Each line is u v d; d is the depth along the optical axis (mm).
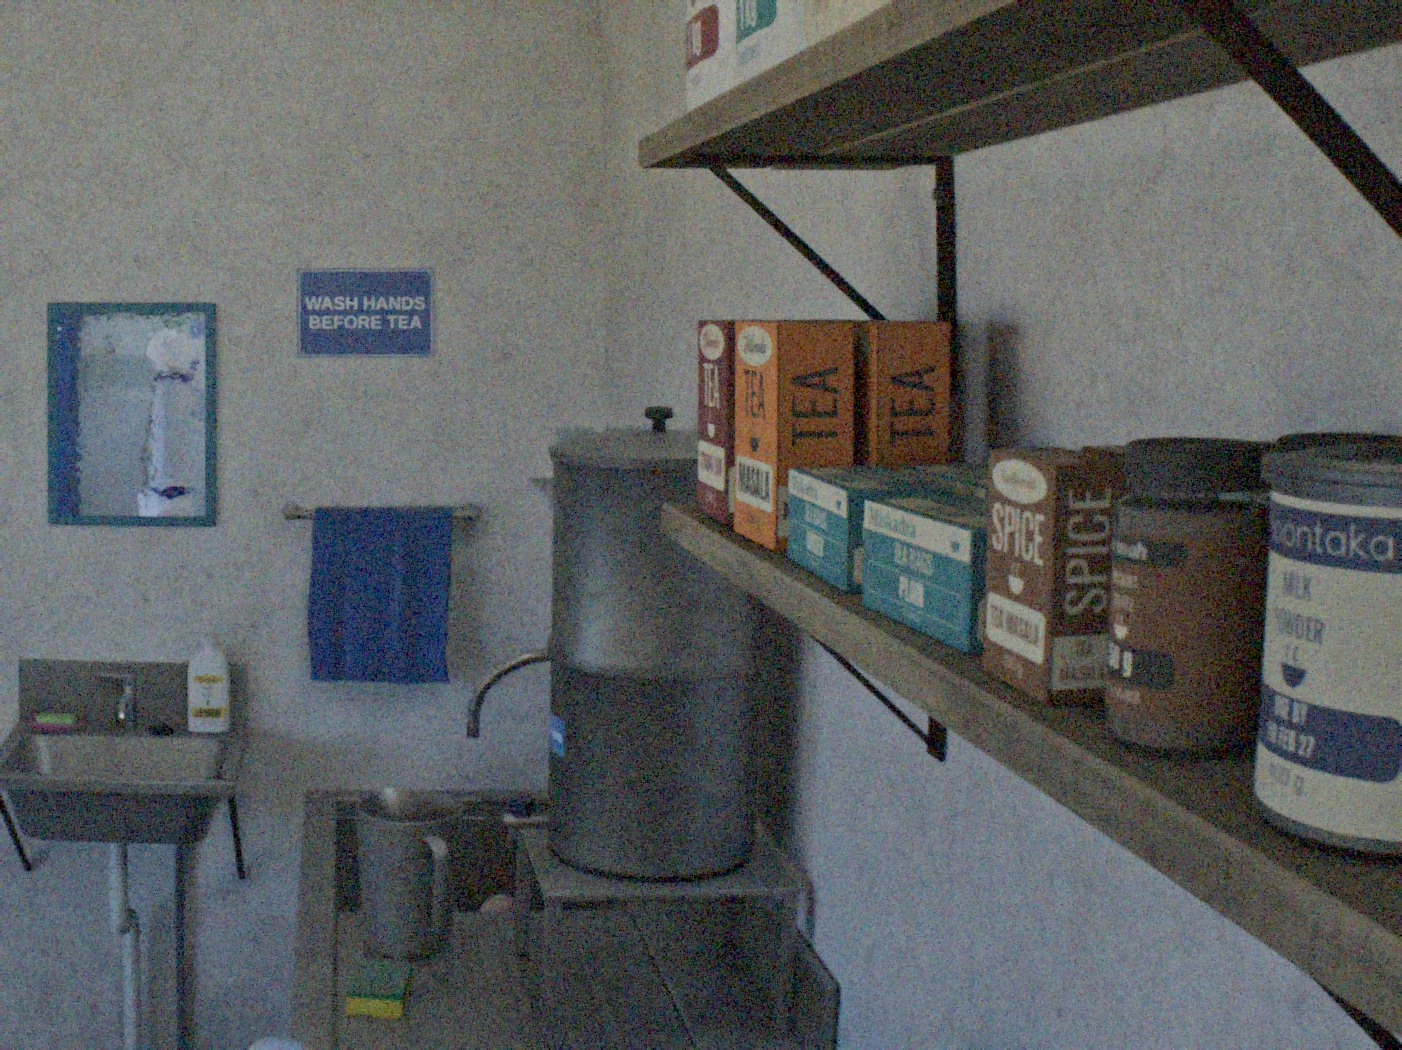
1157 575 532
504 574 2882
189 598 2916
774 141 1115
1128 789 507
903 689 742
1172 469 534
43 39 2960
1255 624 521
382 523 2824
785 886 1514
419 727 2884
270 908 2891
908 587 790
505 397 2890
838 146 1156
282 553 2908
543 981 1524
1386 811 397
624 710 1556
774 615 1720
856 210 1454
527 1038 1543
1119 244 926
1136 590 540
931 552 763
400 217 2911
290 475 2910
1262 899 412
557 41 2901
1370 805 401
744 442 1131
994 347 1127
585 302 2886
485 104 2906
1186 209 841
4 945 2920
